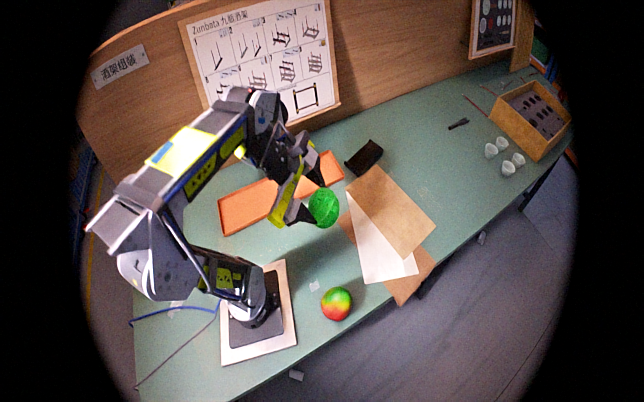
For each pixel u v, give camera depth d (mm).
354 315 602
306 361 1239
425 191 813
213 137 301
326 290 638
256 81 697
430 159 895
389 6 811
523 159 850
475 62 1255
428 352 1238
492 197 792
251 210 781
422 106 1081
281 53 696
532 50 2152
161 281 249
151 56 562
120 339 1262
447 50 1090
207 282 266
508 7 1037
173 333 577
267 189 827
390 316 1353
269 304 581
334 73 795
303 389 1166
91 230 205
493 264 1493
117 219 214
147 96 613
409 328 1313
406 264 670
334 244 712
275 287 620
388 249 696
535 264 1468
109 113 577
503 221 1670
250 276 480
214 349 560
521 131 906
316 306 616
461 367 1183
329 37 740
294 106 778
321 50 745
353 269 669
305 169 519
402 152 918
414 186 826
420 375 1179
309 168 512
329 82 799
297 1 656
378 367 1213
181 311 609
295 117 795
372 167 876
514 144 941
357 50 865
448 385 1142
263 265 670
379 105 1088
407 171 864
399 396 1133
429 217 755
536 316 1279
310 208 508
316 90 790
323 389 1165
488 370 1158
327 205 491
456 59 1161
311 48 729
